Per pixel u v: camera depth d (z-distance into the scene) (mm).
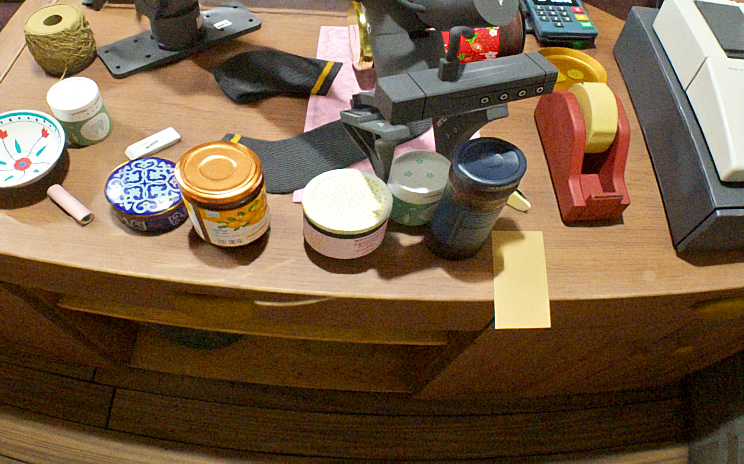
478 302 515
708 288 501
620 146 561
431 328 661
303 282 526
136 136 657
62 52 695
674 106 586
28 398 1146
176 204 548
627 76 720
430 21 451
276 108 693
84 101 606
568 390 1058
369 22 491
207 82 724
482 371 865
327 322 661
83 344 957
